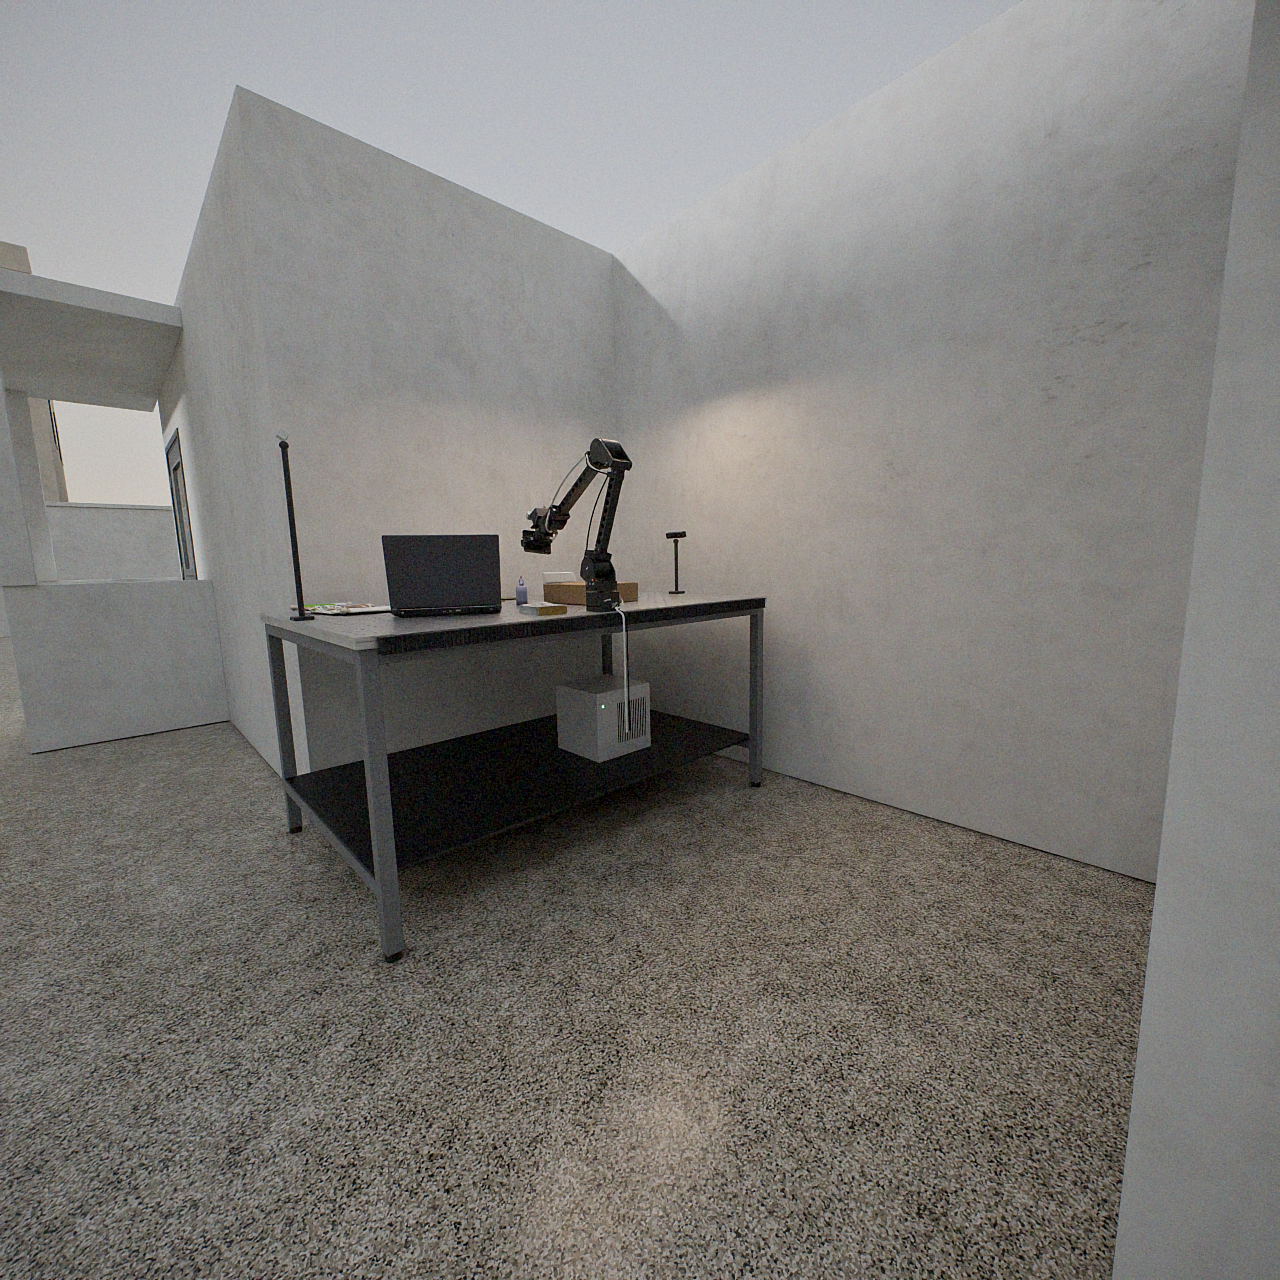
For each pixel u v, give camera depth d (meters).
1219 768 0.410
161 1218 0.959
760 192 2.591
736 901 1.810
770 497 2.731
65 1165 1.049
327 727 2.498
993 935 1.623
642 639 3.498
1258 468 0.381
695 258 2.892
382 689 2.644
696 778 2.833
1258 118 0.364
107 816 2.542
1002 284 1.969
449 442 2.757
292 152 2.231
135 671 3.727
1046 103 1.830
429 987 1.471
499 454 2.941
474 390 2.819
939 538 2.206
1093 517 1.861
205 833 2.357
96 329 3.664
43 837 2.353
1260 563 0.385
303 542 2.373
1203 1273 0.449
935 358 2.146
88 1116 1.142
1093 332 1.809
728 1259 0.886
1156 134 1.659
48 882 2.010
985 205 1.979
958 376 2.097
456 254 2.701
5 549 3.281
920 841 2.163
